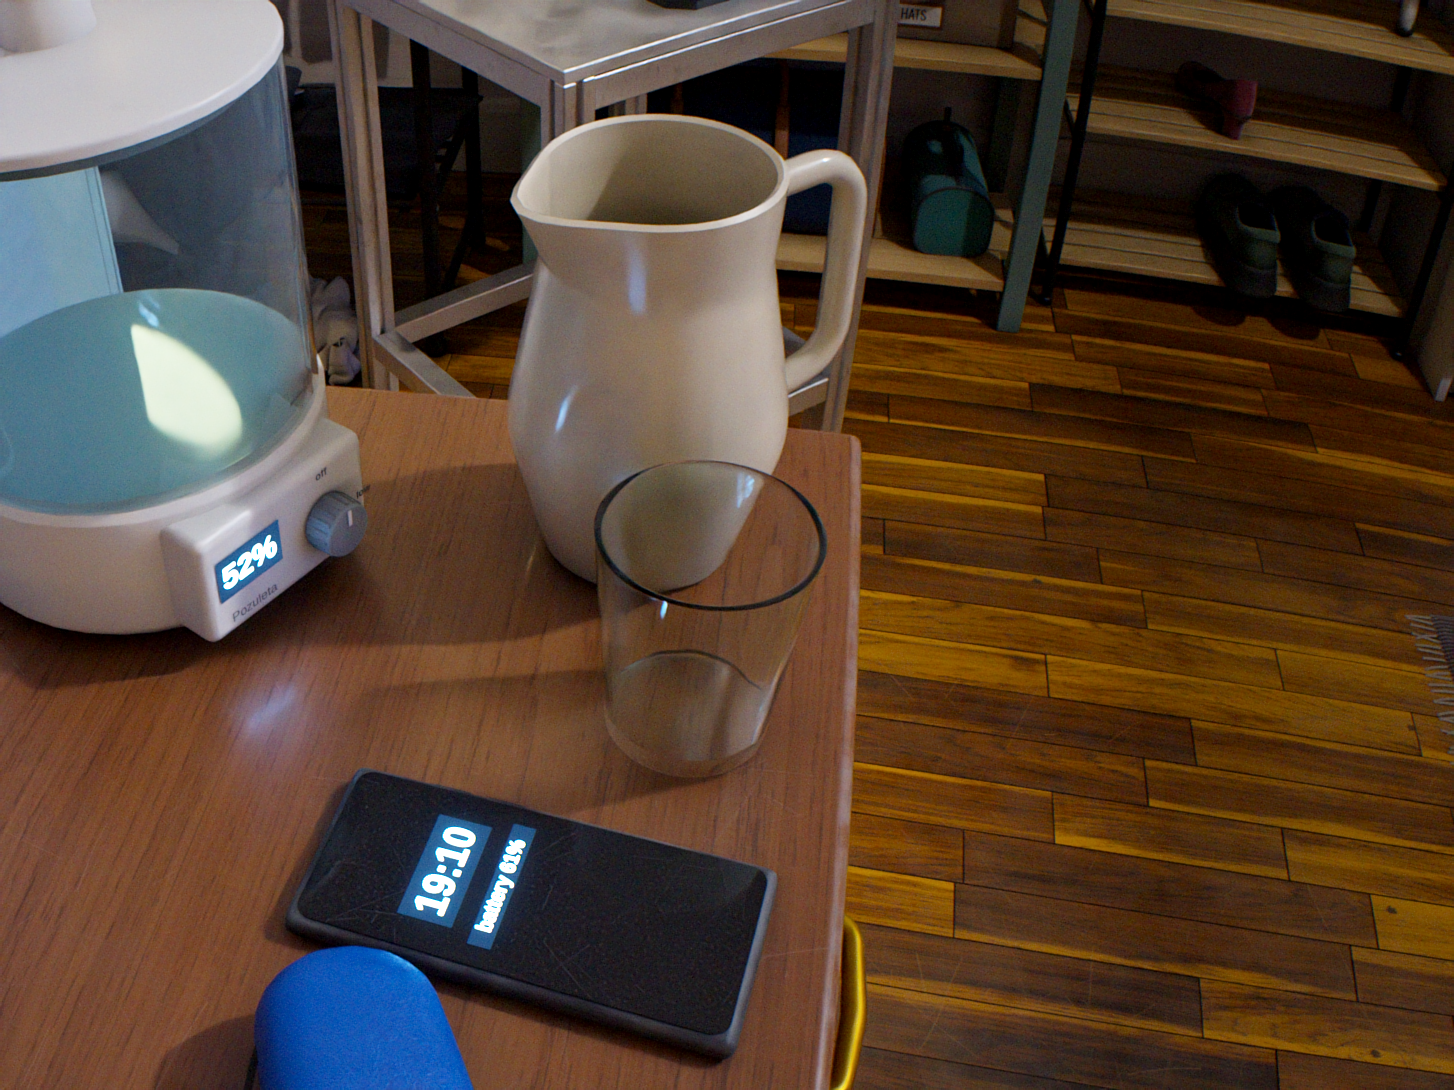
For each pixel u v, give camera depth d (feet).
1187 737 4.774
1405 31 5.106
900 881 4.663
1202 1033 4.015
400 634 1.911
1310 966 4.044
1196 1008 4.072
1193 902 4.325
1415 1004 3.831
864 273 5.539
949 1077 4.148
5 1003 1.629
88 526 1.829
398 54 8.223
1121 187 6.930
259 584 1.896
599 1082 1.420
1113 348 6.353
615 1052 1.439
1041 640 5.237
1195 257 6.358
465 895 1.571
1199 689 4.903
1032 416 6.126
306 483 1.861
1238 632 5.039
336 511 1.869
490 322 7.373
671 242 1.496
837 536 1.880
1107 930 4.344
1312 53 5.940
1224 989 4.085
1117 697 4.970
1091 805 4.684
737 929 1.471
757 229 1.498
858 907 4.633
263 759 1.807
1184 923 4.283
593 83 4.490
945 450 6.079
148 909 1.682
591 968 1.477
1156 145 6.717
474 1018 1.501
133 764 1.842
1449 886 4.063
